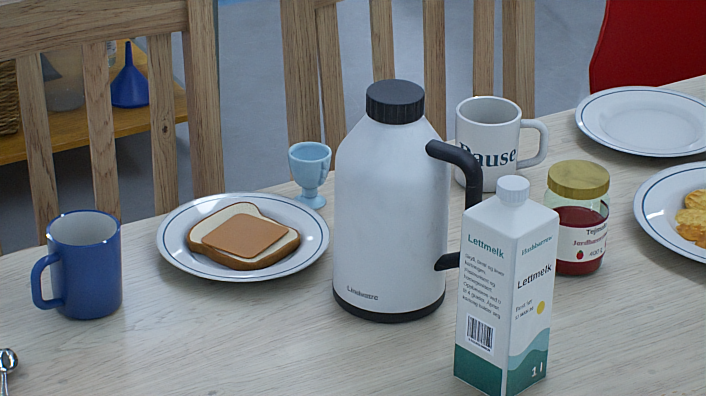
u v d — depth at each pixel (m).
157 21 2.285
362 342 1.865
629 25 2.698
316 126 2.425
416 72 4.156
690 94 2.401
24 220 3.525
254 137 3.854
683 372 1.828
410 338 1.874
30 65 2.239
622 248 2.043
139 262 1.997
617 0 2.657
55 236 1.895
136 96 3.645
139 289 1.947
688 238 2.051
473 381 1.792
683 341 1.878
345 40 4.307
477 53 2.566
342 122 2.478
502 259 1.697
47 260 1.841
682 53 2.794
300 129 2.413
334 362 1.832
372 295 1.880
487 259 1.713
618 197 2.148
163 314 1.905
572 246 1.962
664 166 2.219
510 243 1.681
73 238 1.917
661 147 2.253
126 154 3.775
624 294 1.957
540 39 4.334
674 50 2.781
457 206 2.121
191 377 1.804
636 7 2.698
